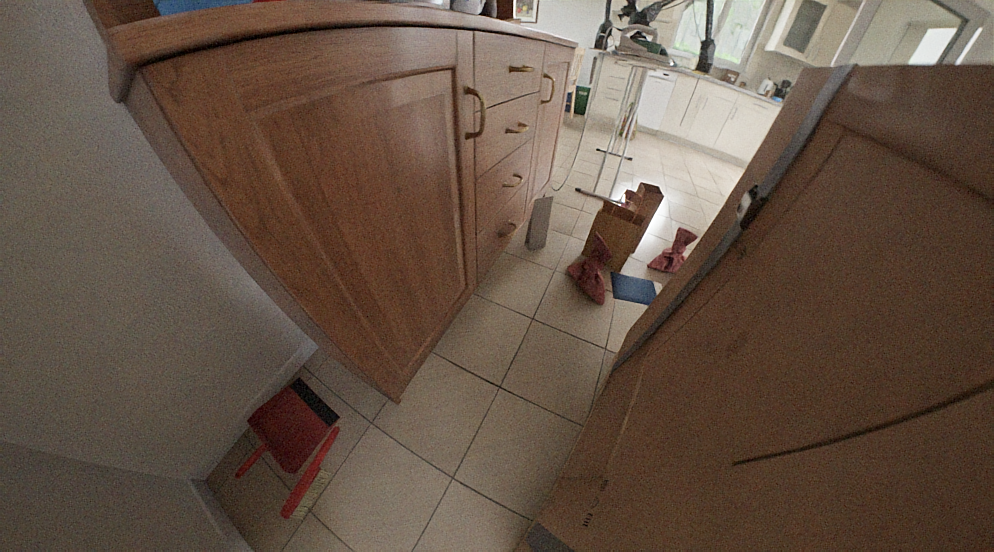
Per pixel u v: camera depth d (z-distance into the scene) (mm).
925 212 59
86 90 155
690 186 1947
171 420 410
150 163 282
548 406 750
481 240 827
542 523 426
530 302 1025
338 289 358
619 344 901
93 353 250
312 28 179
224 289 496
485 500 573
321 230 303
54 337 186
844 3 1149
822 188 151
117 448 289
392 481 590
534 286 1083
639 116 2912
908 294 63
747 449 131
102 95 177
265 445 565
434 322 725
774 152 264
